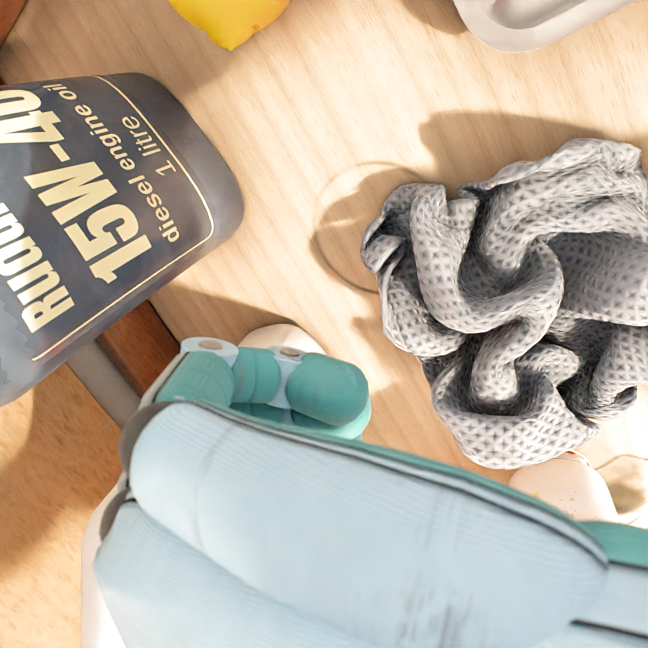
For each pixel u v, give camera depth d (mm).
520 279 196
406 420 294
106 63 230
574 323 205
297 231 248
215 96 220
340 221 235
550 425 196
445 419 210
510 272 188
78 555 228
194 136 221
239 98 217
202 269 287
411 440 302
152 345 312
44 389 241
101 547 65
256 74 207
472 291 206
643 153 165
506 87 173
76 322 145
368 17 176
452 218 193
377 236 216
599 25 148
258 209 249
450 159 198
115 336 288
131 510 64
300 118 212
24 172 140
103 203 162
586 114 166
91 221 155
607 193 163
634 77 153
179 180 200
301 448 54
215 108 224
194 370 84
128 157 181
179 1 148
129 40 218
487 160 192
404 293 214
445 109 187
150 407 66
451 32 168
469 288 207
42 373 140
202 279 292
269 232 254
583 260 191
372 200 223
